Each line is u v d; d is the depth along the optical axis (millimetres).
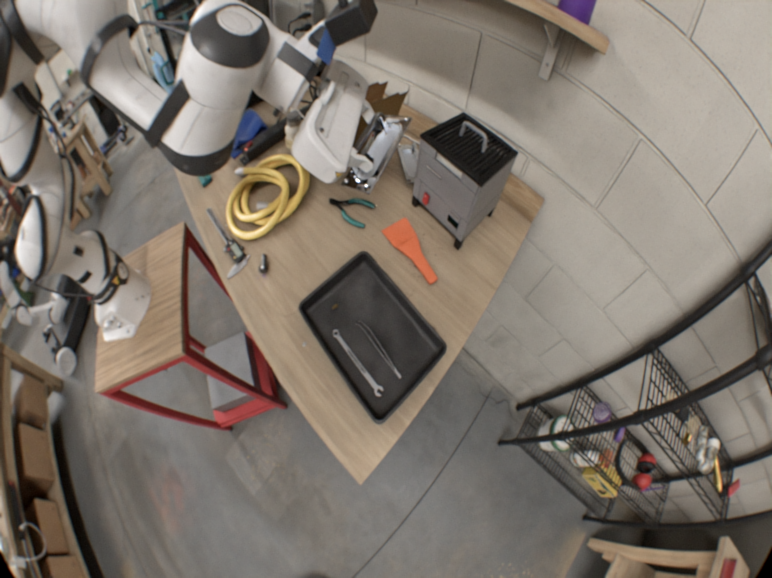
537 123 496
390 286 507
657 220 358
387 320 491
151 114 201
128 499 726
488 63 500
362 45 727
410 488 1016
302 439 1102
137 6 1957
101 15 96
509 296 881
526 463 1051
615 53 280
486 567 799
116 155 2318
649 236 389
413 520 940
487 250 583
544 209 603
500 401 1219
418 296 521
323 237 581
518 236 610
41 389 628
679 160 265
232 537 805
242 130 781
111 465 786
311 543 857
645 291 445
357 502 976
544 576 721
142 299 478
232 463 995
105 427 887
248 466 1002
